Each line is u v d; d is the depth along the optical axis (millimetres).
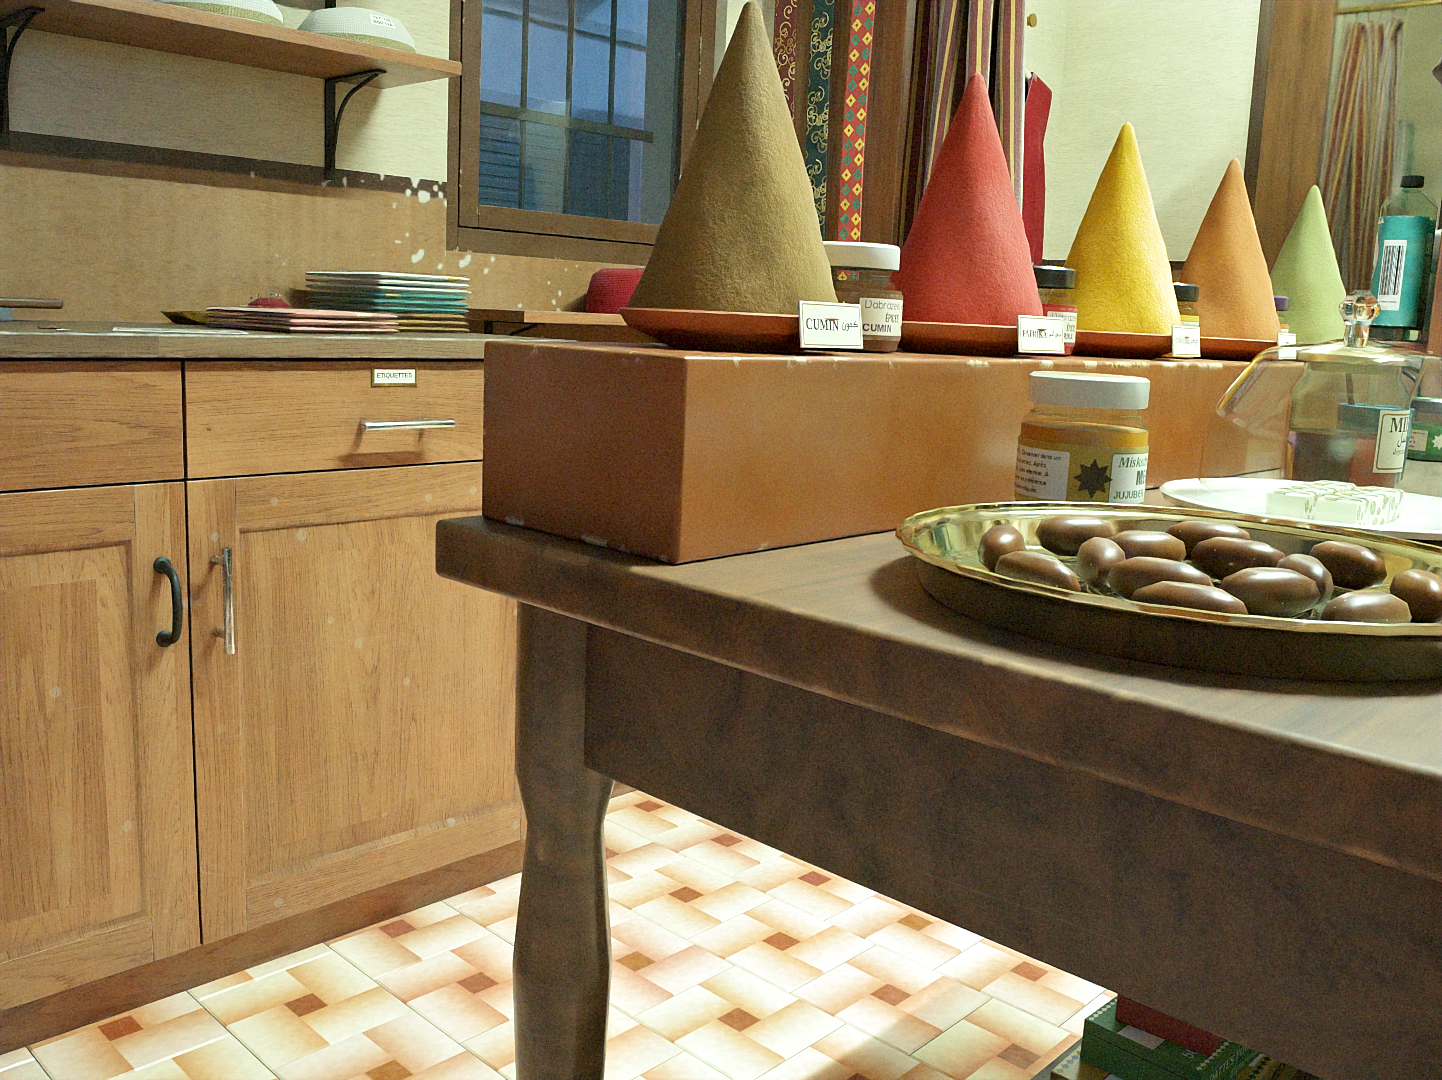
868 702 442
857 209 2560
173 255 1868
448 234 2250
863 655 442
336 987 1641
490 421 615
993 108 2455
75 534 1379
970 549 588
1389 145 3043
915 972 1753
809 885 2012
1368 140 3075
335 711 1659
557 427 580
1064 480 649
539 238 2399
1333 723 354
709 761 559
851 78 2535
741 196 598
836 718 505
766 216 598
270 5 1714
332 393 1585
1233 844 395
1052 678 392
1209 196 3390
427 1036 1541
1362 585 523
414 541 1710
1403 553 550
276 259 1988
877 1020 1627
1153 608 396
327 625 1631
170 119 1833
